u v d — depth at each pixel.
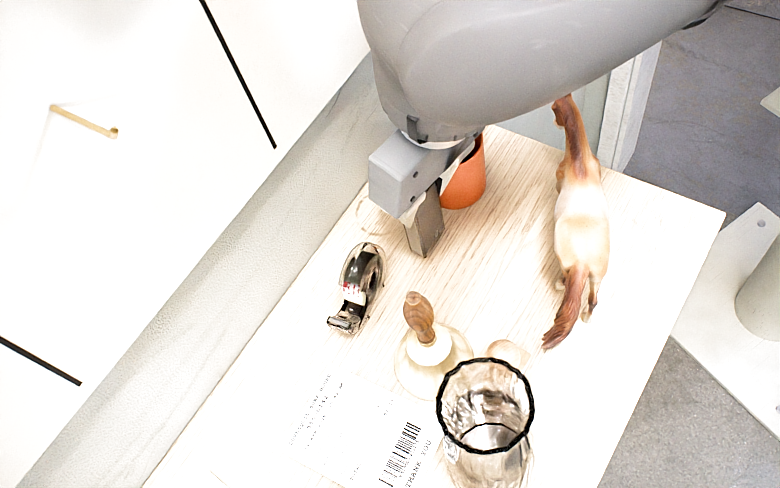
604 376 0.648
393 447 0.643
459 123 0.425
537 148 0.793
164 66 0.450
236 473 0.658
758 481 1.422
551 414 0.638
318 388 0.685
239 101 0.529
